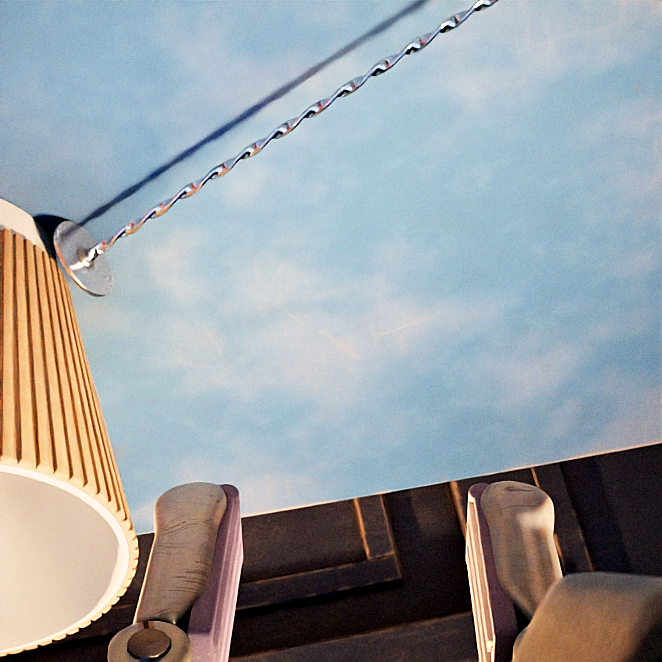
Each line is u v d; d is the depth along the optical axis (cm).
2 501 44.6
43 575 42.8
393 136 44.5
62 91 40.9
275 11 40.1
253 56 41.2
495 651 20.4
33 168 42.9
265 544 125.9
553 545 22.1
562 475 124.6
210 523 22.4
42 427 36.7
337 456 56.7
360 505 126.8
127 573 39.9
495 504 22.6
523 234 48.9
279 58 41.4
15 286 40.6
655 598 7.5
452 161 45.7
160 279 47.5
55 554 42.9
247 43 40.8
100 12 39.1
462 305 51.1
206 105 42.3
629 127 45.9
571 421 57.7
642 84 44.5
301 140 44.0
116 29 39.6
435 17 41.2
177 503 22.8
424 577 122.5
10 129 41.6
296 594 121.7
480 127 44.8
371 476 58.2
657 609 7.4
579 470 125.6
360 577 122.2
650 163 47.3
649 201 48.7
